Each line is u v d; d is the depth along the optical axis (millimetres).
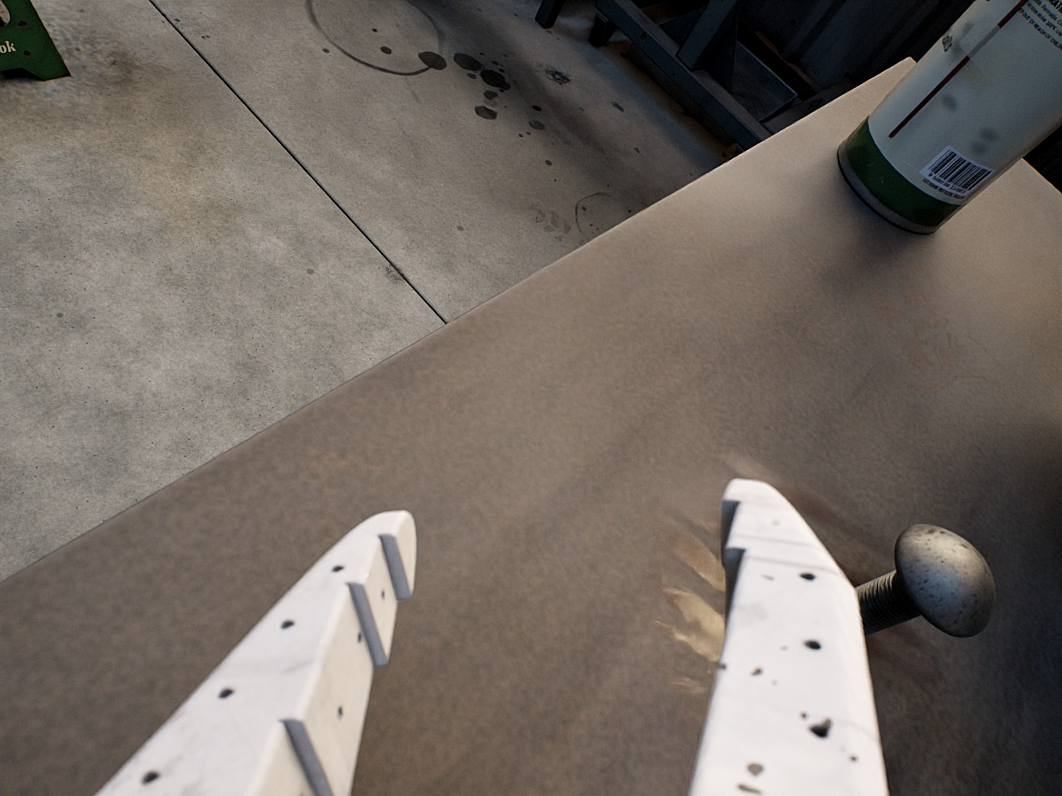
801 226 351
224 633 169
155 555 172
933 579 201
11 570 915
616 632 207
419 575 194
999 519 298
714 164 2001
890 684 235
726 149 2064
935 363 336
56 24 1372
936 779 224
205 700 77
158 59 1425
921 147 357
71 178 1222
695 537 235
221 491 185
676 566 226
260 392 1161
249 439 194
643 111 1997
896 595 217
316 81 1564
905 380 321
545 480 224
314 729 76
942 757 229
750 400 276
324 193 1417
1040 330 390
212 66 1472
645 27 1914
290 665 79
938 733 233
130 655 160
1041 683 261
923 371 329
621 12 1930
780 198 356
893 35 2163
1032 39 313
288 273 1293
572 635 202
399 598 105
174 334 1154
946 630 201
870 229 374
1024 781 236
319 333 1256
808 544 86
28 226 1151
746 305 304
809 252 342
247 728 73
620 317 272
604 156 1826
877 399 306
